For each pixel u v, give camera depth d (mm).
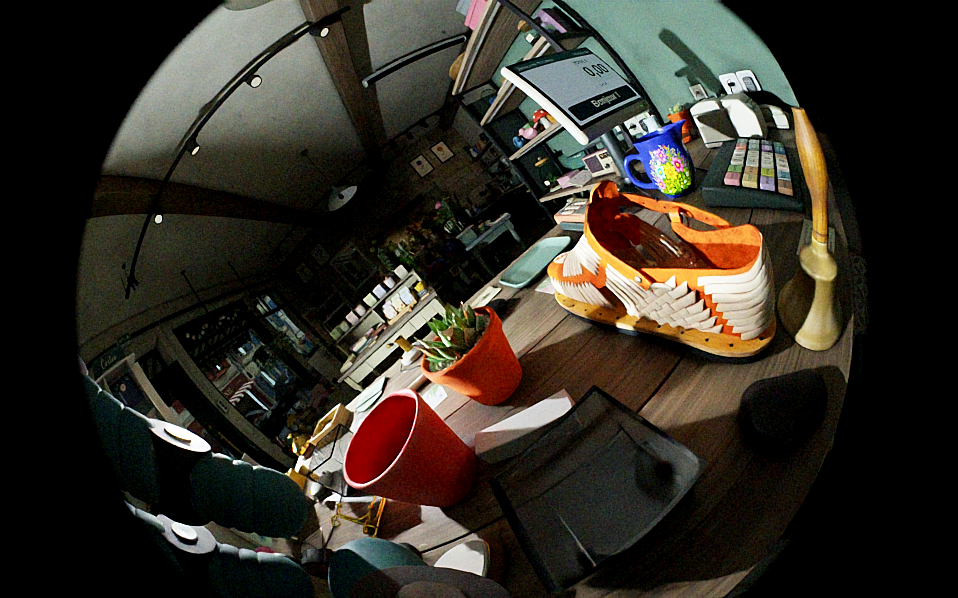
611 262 174
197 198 926
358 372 1726
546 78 314
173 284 1289
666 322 163
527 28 530
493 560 103
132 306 642
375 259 4882
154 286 949
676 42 245
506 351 252
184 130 426
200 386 1360
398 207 4707
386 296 1943
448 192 4548
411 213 4805
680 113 456
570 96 321
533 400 235
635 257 242
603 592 56
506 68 310
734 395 93
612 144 408
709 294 110
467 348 244
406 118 3124
